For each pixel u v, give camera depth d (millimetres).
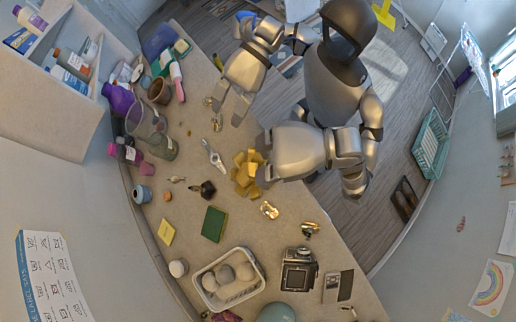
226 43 1877
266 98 1646
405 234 1080
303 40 422
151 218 677
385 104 1386
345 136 251
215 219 583
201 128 687
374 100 356
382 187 1289
